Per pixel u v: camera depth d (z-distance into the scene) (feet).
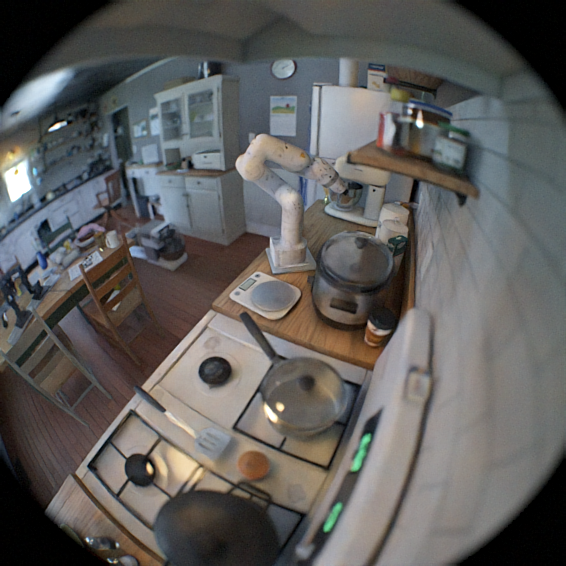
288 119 6.566
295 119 6.481
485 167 0.906
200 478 1.274
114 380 4.686
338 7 0.389
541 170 0.371
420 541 0.324
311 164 2.508
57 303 3.284
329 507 0.927
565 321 0.256
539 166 0.379
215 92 5.813
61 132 7.839
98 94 7.710
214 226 8.930
